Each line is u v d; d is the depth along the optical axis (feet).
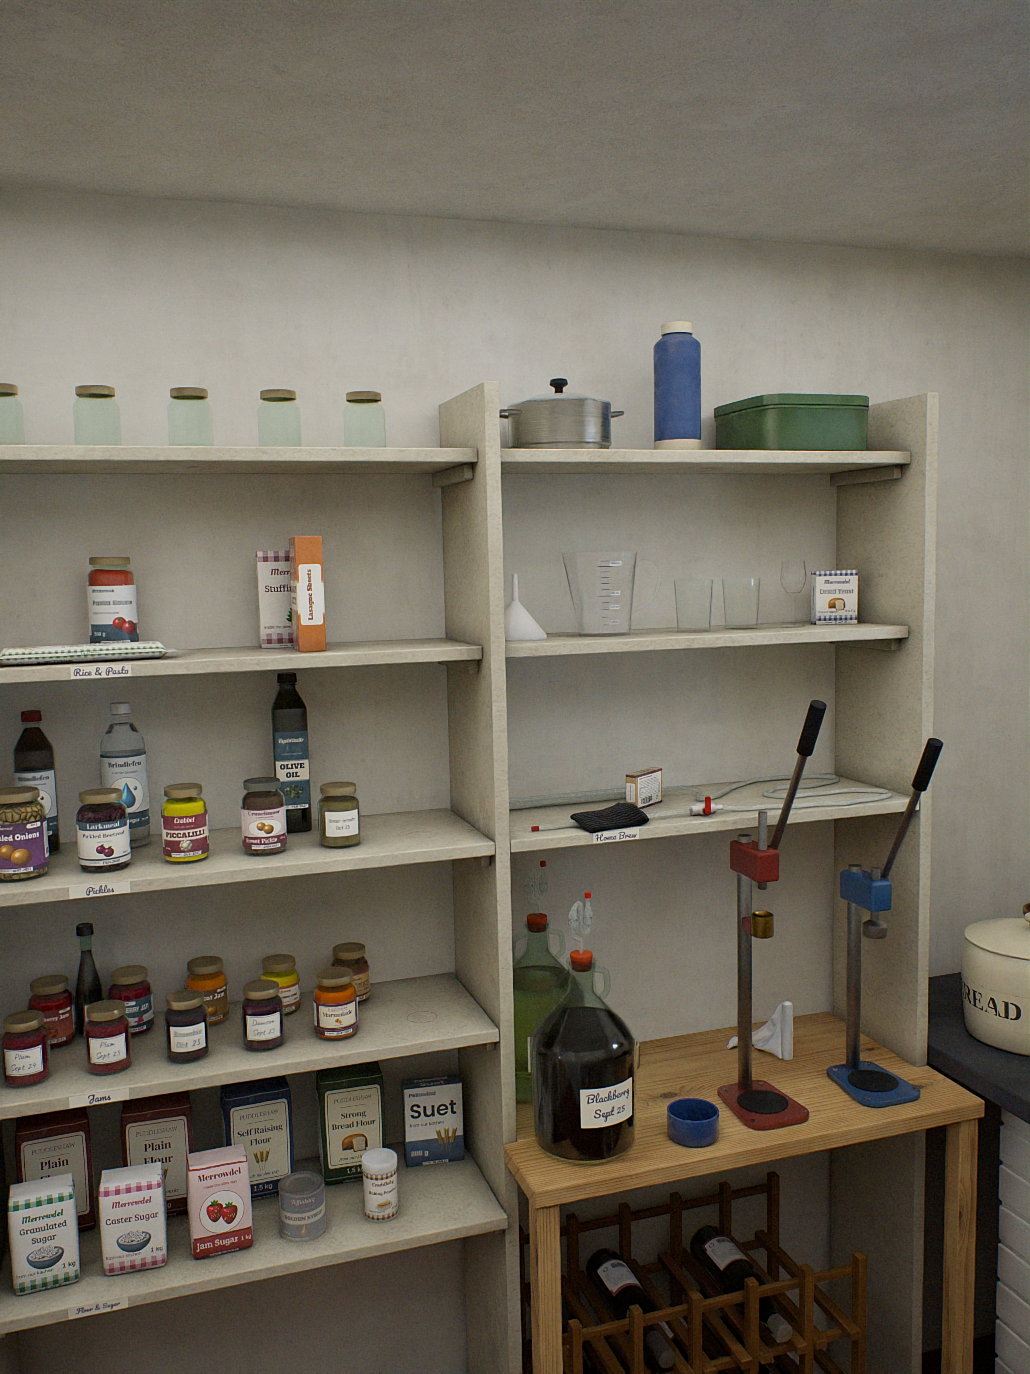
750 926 6.710
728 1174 8.092
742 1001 6.869
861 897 6.885
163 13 4.221
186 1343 7.007
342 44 4.507
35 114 5.126
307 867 5.948
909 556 7.061
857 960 7.080
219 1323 7.059
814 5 4.279
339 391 6.730
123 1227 5.943
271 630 6.459
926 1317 8.769
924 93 5.128
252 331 6.547
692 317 7.370
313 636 6.132
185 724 6.646
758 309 7.508
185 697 6.631
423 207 6.604
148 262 6.342
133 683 6.535
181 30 4.358
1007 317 8.108
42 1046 5.838
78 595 6.399
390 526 6.901
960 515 8.149
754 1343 6.768
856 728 7.681
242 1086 6.657
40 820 5.732
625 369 7.265
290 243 6.564
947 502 8.105
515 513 7.134
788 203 6.693
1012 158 6.011
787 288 7.558
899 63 4.806
